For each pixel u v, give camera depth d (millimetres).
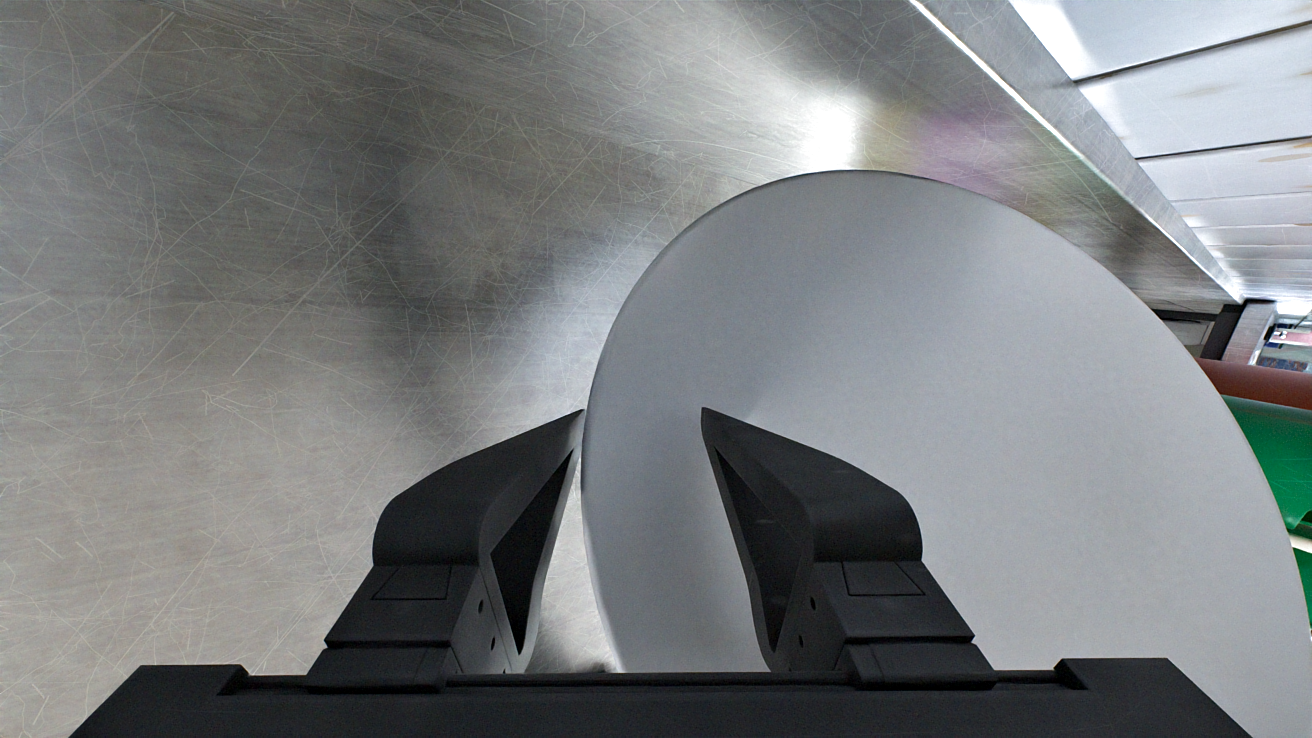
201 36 139
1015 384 164
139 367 151
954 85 130
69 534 153
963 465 151
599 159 222
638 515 130
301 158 160
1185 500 154
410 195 182
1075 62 136
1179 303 1320
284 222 162
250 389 170
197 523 172
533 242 215
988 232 182
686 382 149
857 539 67
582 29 120
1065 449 157
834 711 50
